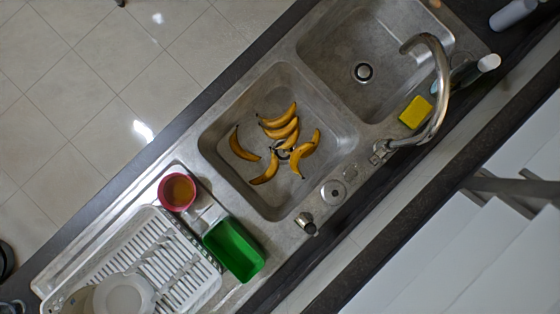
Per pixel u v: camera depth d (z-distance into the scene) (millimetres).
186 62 1795
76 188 1763
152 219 903
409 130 925
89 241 904
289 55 930
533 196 466
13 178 1761
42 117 1775
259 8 1811
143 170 915
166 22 1802
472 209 603
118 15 1801
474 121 786
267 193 1116
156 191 917
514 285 394
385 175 922
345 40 1139
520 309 384
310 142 1037
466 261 497
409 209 668
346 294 660
